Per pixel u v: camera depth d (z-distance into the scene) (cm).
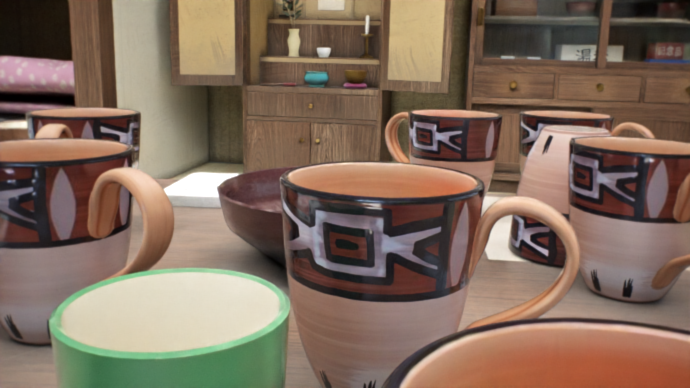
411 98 273.1
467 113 66.0
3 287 31.9
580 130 49.4
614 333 13.3
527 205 26.3
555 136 49.2
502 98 232.2
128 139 53.3
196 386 16.5
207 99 284.7
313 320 27.1
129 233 35.5
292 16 264.9
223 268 46.9
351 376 27.2
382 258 25.0
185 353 16.3
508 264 49.5
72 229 31.7
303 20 262.0
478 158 59.5
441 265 25.8
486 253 52.1
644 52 254.7
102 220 32.4
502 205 26.6
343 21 259.7
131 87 216.0
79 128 50.4
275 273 46.1
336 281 25.7
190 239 53.9
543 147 49.7
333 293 25.9
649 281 40.9
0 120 229.7
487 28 261.8
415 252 25.1
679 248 40.1
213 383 16.7
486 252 52.3
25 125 65.7
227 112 286.4
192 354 16.3
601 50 224.5
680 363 13.0
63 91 223.2
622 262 40.7
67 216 31.4
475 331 12.8
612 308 41.2
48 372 31.2
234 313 22.3
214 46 231.8
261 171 54.6
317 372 28.7
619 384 13.4
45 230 31.1
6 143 36.6
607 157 39.6
